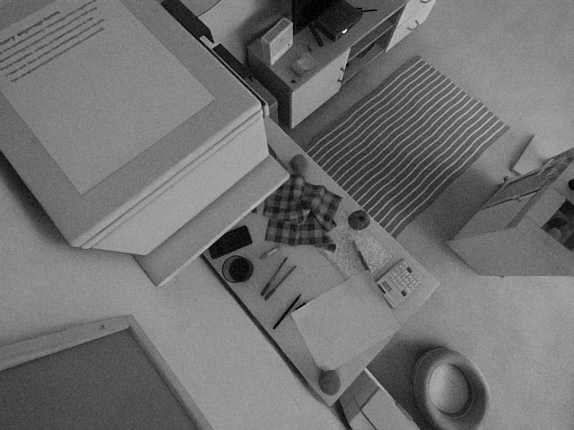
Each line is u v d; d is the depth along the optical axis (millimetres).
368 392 801
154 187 312
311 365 757
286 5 1444
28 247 265
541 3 2109
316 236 838
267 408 442
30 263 252
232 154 385
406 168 1719
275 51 1310
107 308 294
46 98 335
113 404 204
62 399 177
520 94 1885
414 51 1978
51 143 319
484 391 1286
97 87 340
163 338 340
